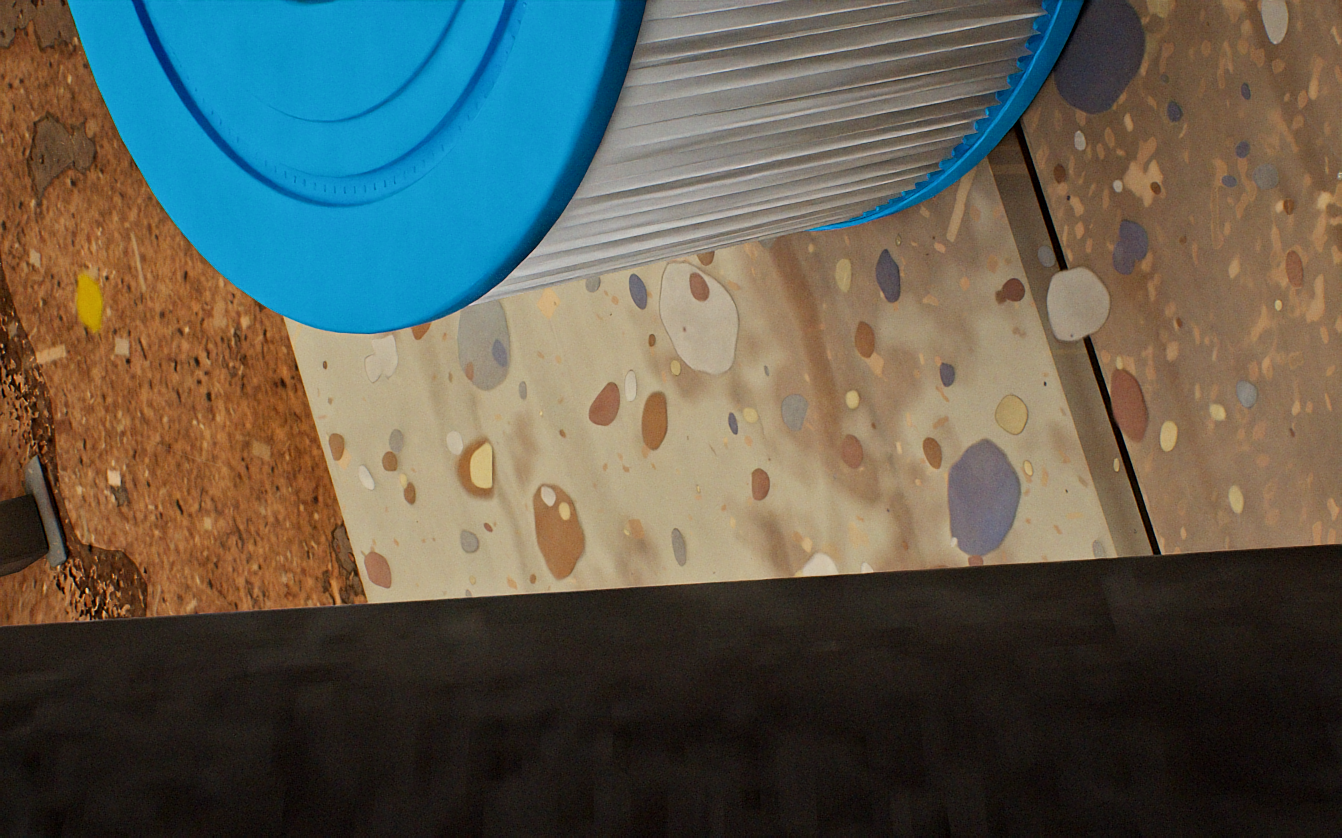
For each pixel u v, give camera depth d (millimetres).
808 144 379
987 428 419
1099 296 403
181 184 393
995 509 419
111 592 2082
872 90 379
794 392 442
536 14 345
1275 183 382
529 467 483
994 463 418
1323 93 377
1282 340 385
